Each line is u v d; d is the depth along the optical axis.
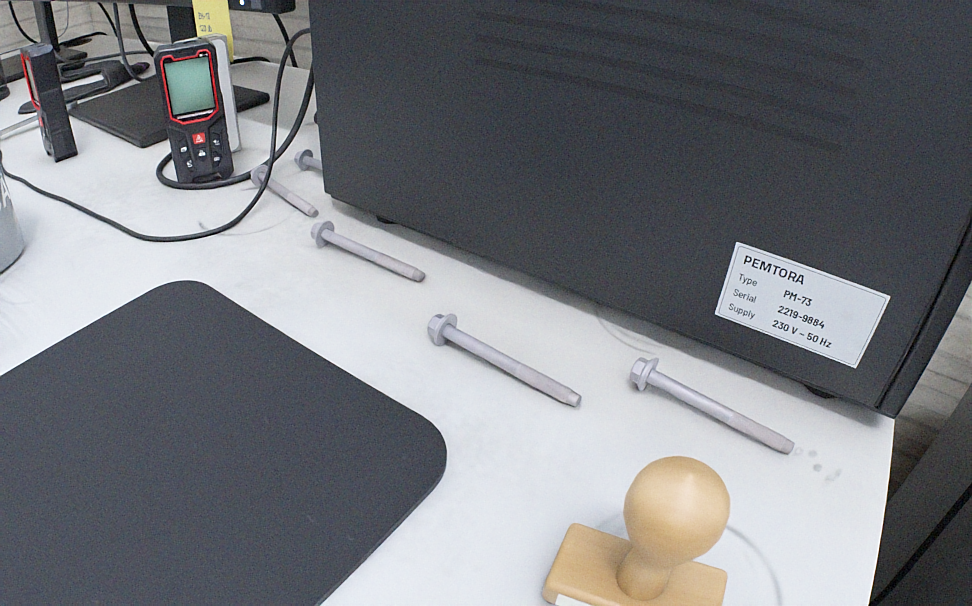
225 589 0.188
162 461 0.236
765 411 0.267
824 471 0.233
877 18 0.180
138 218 0.430
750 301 0.264
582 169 0.291
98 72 0.841
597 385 0.287
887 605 0.387
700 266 0.273
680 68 0.239
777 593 0.186
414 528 0.220
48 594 0.175
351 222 0.424
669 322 0.298
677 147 0.256
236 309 0.330
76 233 0.411
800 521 0.212
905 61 0.180
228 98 0.510
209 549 0.202
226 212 0.437
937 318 0.208
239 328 0.315
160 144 0.560
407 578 0.201
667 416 0.268
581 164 0.290
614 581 0.182
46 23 0.918
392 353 0.307
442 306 0.342
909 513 0.443
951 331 0.493
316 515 0.219
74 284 0.354
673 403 0.275
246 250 0.391
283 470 0.237
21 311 0.327
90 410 0.258
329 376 0.286
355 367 0.298
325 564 0.200
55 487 0.218
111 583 0.184
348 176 0.402
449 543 0.214
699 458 0.246
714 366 0.296
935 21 0.166
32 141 0.588
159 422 0.255
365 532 0.213
